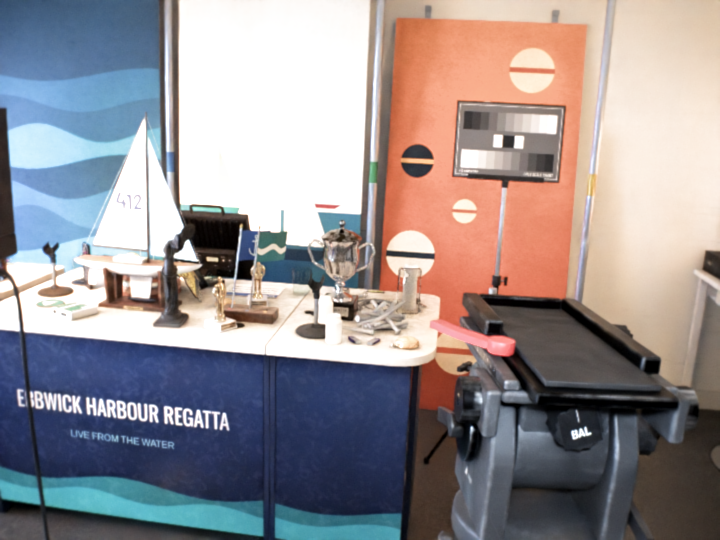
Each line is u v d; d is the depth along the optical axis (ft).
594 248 10.980
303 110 10.233
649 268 10.930
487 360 1.471
